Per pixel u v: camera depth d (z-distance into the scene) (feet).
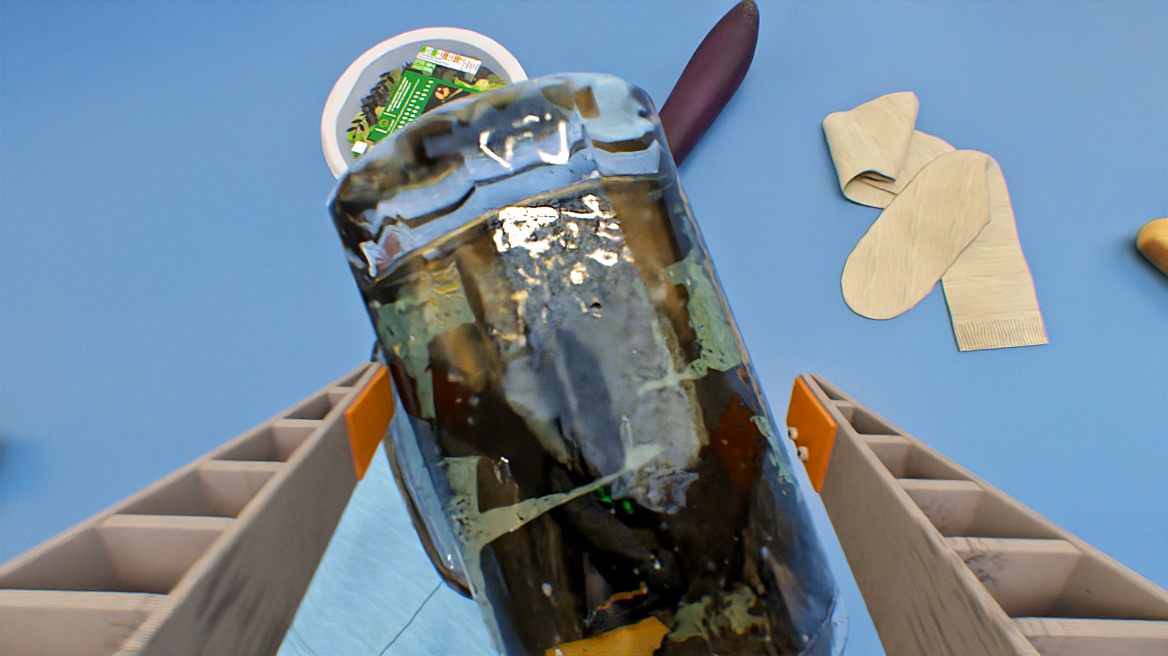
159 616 0.203
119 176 1.788
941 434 1.393
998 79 1.639
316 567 0.316
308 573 0.307
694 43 1.754
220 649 0.234
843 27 1.727
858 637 1.290
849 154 1.538
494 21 1.836
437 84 1.599
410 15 1.869
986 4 1.710
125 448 1.546
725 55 1.562
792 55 1.715
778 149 1.634
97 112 1.863
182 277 1.674
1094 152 1.557
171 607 0.207
